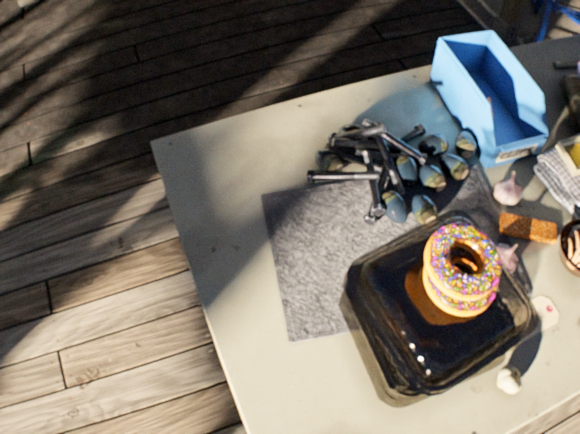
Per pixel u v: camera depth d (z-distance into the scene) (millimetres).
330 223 1019
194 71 2498
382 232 1008
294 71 2492
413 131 1123
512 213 1036
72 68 2537
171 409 1665
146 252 1976
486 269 673
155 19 2732
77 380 1708
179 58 2551
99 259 1959
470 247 699
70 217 2059
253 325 915
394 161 1104
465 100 1100
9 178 2168
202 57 2552
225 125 1156
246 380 862
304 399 845
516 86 1121
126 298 1876
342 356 885
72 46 2636
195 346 1787
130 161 2207
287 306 929
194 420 1648
